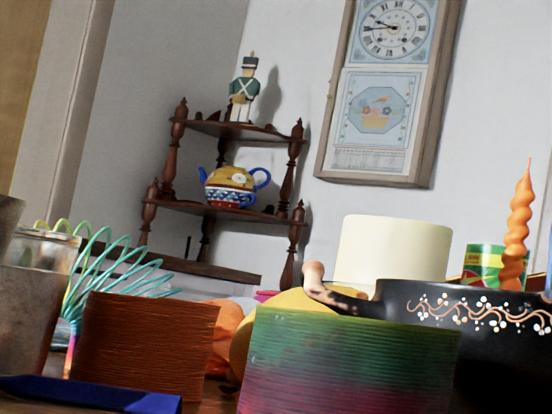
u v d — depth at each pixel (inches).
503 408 19.94
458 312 20.08
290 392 16.48
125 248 31.79
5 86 123.75
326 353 16.38
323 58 130.60
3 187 121.08
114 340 24.66
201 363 25.31
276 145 131.18
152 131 124.18
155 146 124.85
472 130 120.63
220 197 122.94
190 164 130.40
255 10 136.14
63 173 112.60
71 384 21.45
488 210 118.11
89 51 114.07
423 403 16.62
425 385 16.65
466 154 120.41
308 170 128.65
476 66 121.84
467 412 20.29
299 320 16.64
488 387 19.86
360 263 41.59
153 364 24.53
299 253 127.12
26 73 122.73
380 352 16.35
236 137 130.00
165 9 124.08
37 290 23.03
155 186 121.97
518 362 19.63
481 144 119.86
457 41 123.41
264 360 16.94
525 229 44.49
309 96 130.46
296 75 131.79
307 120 129.97
